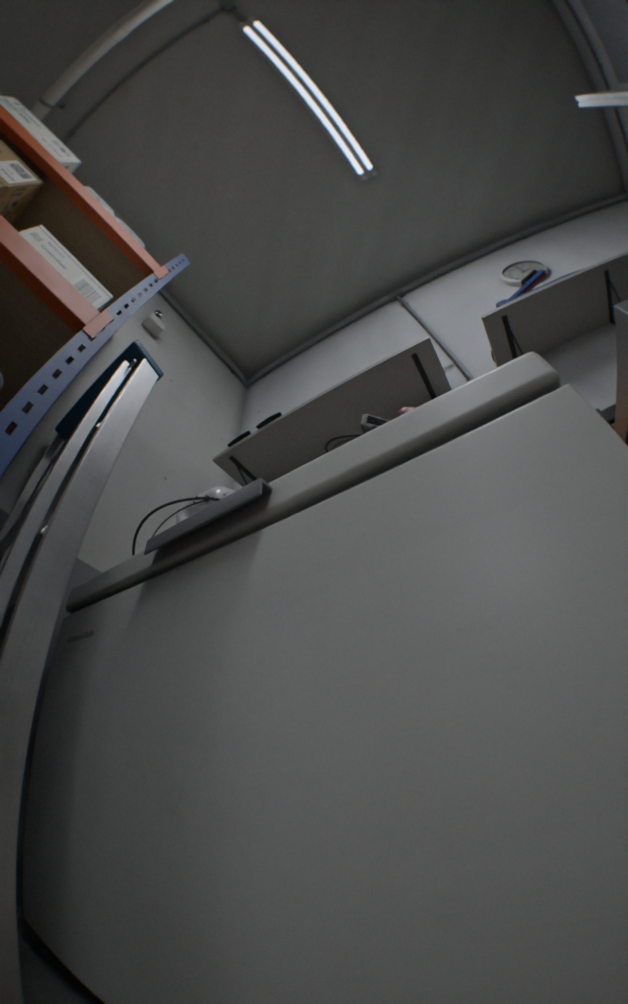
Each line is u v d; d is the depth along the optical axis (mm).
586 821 105
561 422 275
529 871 104
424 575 284
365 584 314
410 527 320
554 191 1401
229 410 2095
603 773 119
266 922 150
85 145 1201
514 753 163
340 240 1834
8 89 721
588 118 914
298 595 351
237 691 320
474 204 1586
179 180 1491
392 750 212
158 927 167
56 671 564
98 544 980
